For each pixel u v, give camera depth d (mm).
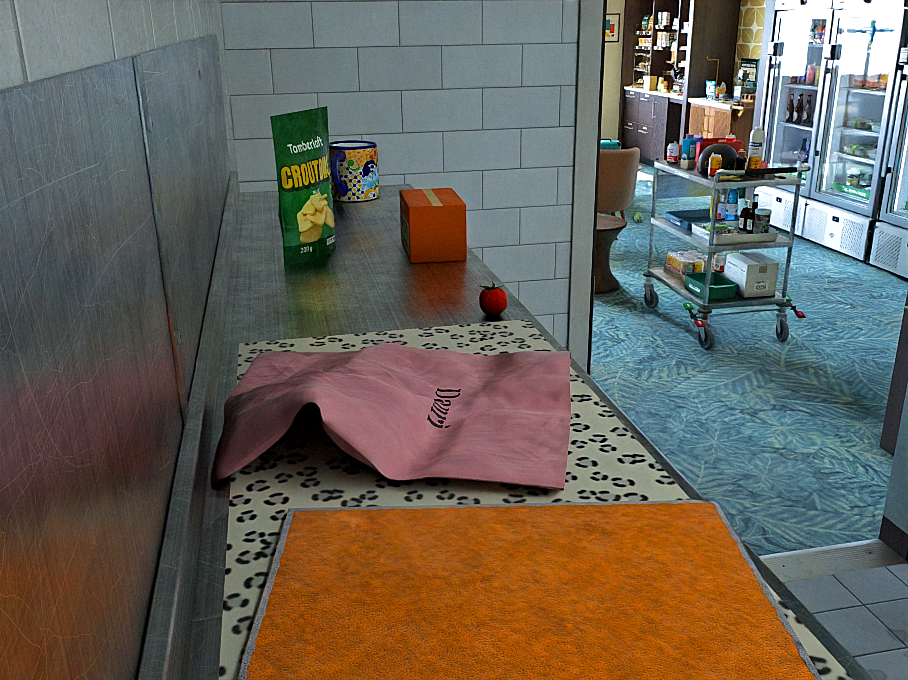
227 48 1942
